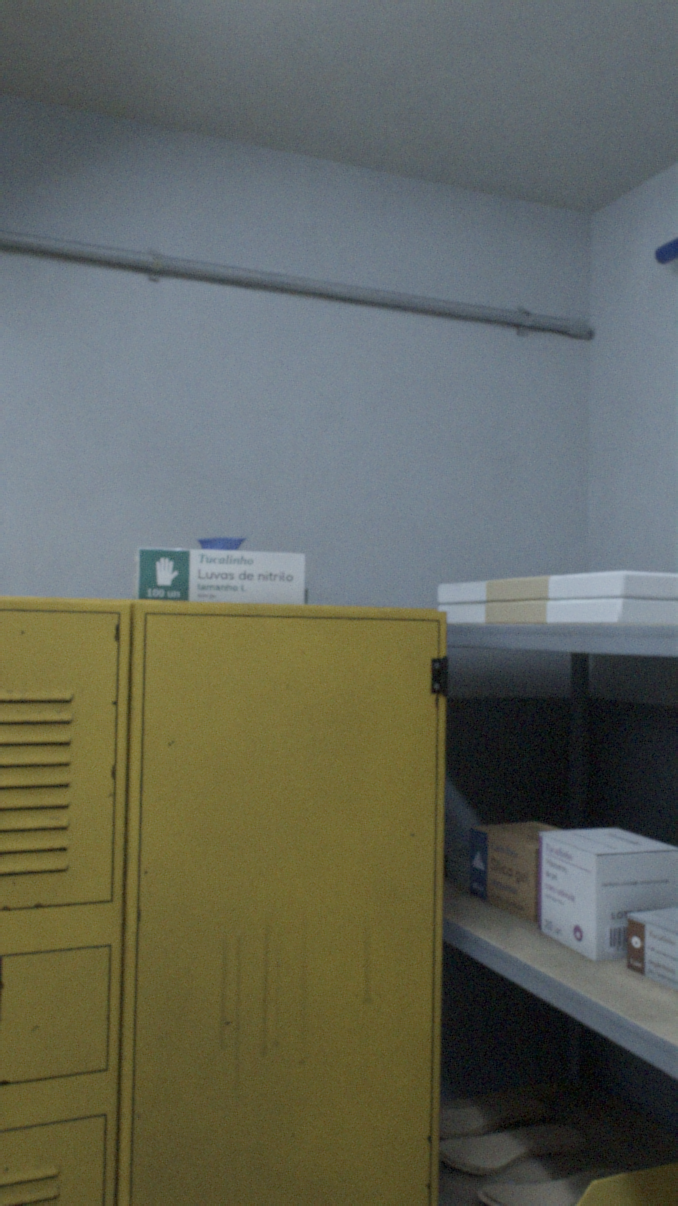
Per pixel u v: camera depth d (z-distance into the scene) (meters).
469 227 2.061
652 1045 1.117
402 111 1.760
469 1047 2.013
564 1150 1.728
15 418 1.719
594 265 2.159
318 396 1.928
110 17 1.505
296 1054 1.335
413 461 2.000
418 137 1.851
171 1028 1.274
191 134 1.848
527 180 2.018
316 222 1.936
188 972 1.284
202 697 1.300
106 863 1.249
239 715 1.318
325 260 1.941
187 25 1.521
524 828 1.687
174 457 1.820
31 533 1.724
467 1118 1.821
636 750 1.985
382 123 1.803
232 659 1.316
